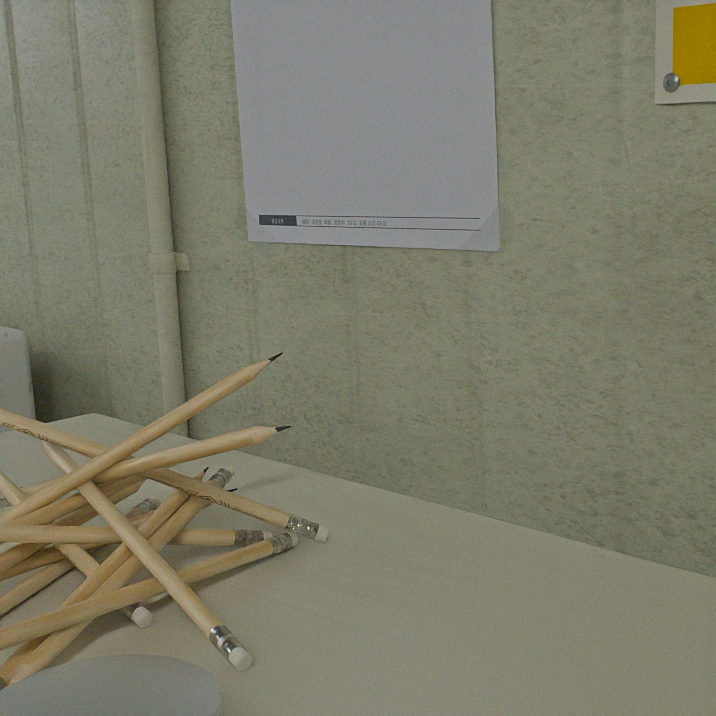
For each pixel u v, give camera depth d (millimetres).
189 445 477
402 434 697
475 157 621
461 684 393
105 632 449
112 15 847
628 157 555
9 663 403
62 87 913
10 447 730
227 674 409
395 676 401
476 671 402
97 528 491
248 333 791
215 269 806
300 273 741
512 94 598
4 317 1046
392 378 695
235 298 795
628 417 578
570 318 593
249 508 523
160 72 816
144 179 851
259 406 796
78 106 901
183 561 519
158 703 338
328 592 476
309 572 499
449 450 670
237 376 515
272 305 767
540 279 603
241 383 516
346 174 694
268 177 747
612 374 580
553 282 598
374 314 698
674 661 402
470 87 615
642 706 373
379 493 601
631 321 568
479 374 645
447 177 637
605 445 590
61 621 415
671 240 544
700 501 556
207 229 805
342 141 692
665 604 449
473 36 608
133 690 347
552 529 624
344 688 394
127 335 902
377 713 377
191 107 796
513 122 600
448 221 642
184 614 462
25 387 930
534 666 403
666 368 557
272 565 509
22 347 925
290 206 736
